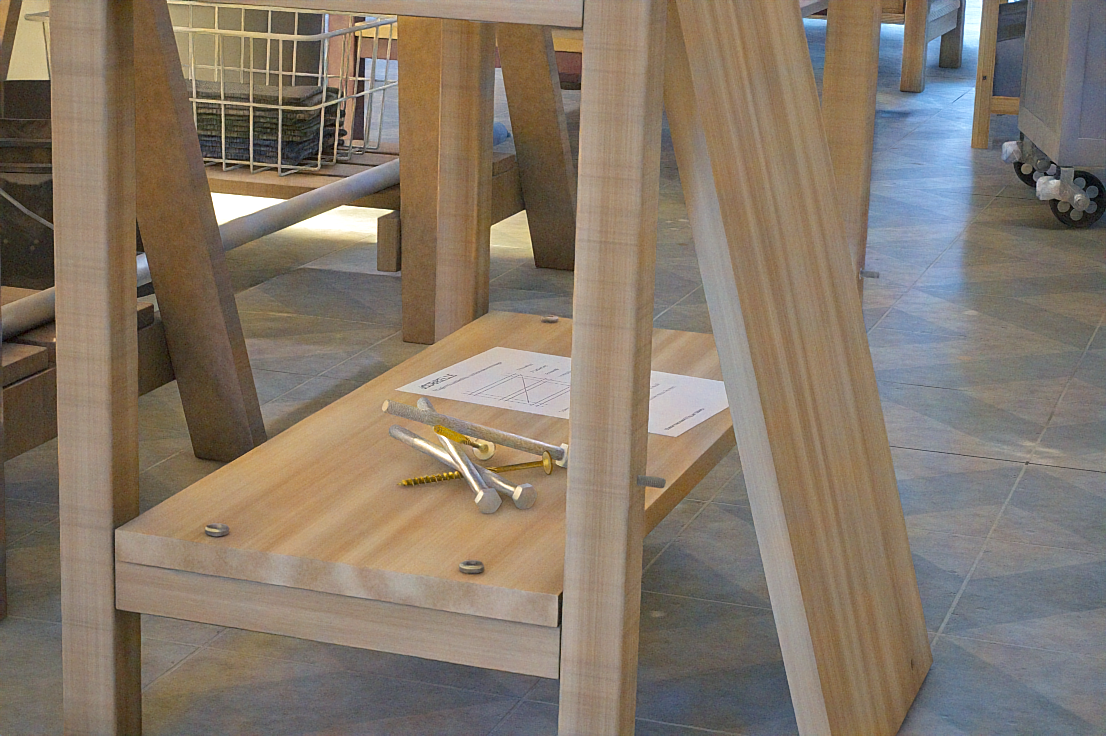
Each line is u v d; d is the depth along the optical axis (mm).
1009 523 1798
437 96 2285
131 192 1265
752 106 1292
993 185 3316
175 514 1314
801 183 1367
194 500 1340
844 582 1322
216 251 1813
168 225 1803
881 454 1450
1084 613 1607
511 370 1652
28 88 2248
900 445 1999
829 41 1667
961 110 4069
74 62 1228
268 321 2365
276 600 1264
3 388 1633
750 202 1259
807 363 1319
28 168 2011
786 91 1367
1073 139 2982
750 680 1468
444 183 1789
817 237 1383
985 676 1487
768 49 1343
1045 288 2646
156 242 1814
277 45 3170
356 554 1258
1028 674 1493
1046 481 1910
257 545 1267
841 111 1676
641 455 1196
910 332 2412
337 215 2932
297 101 2451
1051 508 1839
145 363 1826
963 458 1967
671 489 1403
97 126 1232
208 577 1275
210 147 2476
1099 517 1820
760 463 1229
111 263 1252
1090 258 2824
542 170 2610
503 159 2572
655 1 1128
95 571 1295
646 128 1138
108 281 1253
